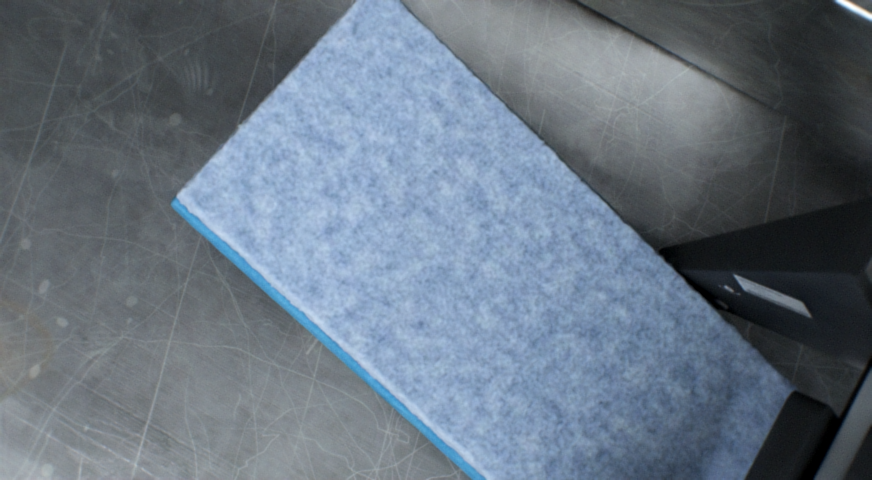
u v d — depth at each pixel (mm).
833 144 415
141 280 411
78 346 409
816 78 370
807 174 414
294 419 407
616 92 417
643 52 418
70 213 413
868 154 406
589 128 415
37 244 412
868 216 264
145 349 409
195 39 418
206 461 406
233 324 410
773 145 415
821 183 414
